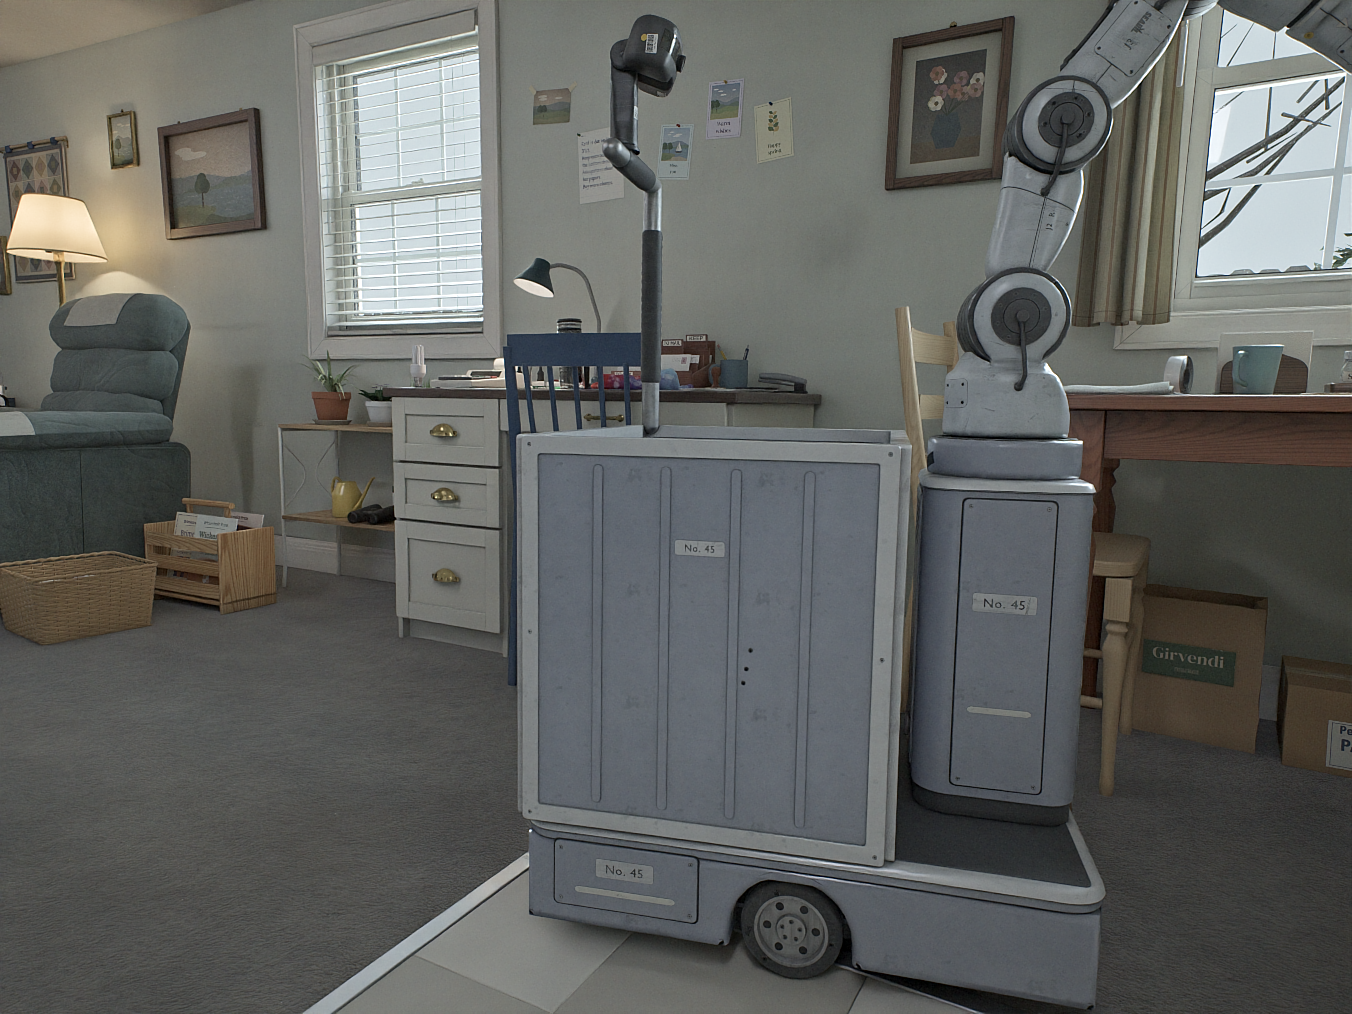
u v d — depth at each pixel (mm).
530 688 1134
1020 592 1127
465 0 3024
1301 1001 1123
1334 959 1210
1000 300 1151
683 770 1100
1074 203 1157
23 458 2816
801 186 2536
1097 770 1790
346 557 3569
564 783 1140
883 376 2474
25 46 4096
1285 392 1894
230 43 3613
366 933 1214
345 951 1176
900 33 2370
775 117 2552
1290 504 2059
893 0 2371
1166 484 2171
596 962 1156
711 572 1064
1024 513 1115
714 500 1053
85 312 3401
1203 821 1586
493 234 3060
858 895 1068
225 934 1213
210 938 1205
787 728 1063
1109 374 2207
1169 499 2171
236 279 3742
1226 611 1905
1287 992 1139
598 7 2797
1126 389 1441
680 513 1065
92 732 1918
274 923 1237
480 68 3025
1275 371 1742
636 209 2800
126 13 3693
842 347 2522
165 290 3973
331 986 1108
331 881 1341
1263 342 1919
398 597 2634
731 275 2665
